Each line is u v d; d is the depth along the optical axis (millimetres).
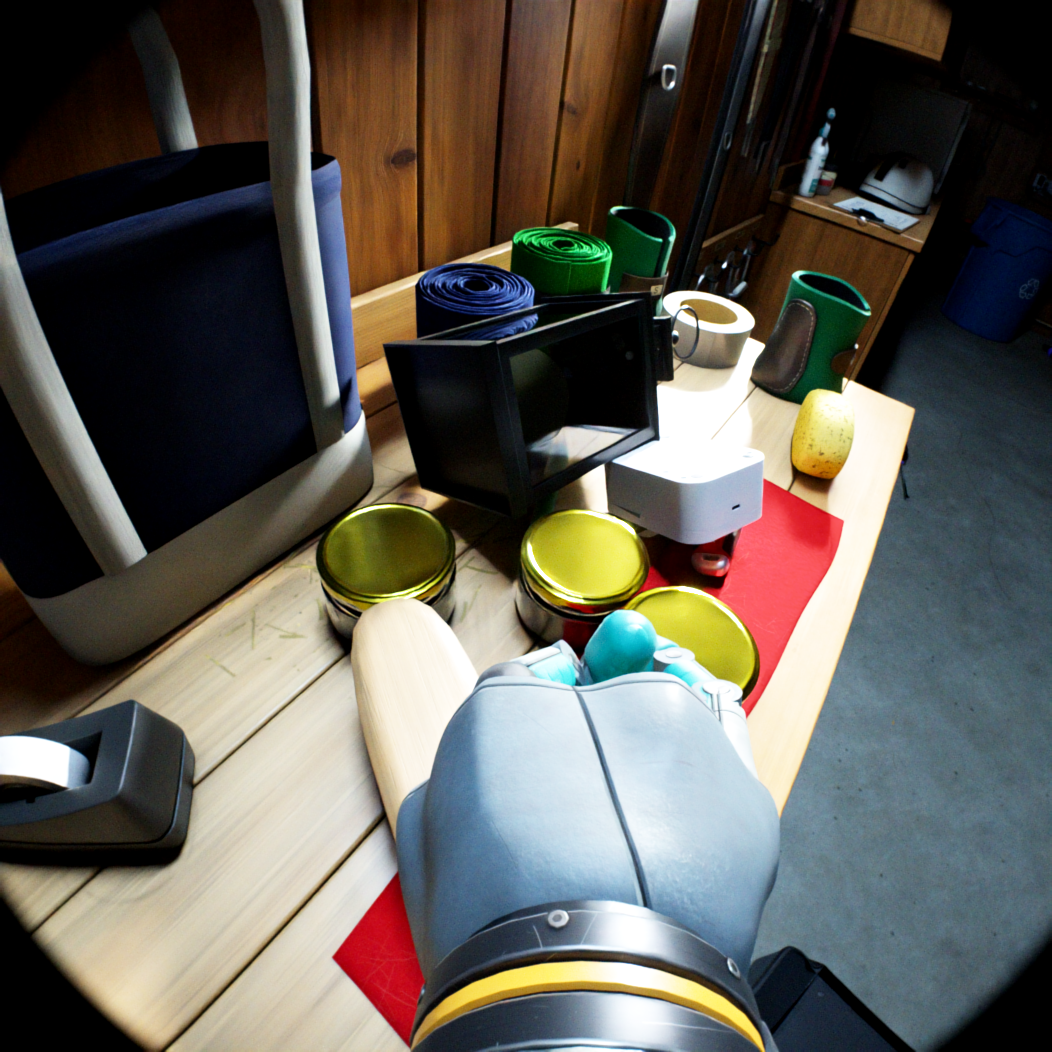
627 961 77
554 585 345
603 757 113
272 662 350
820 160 1549
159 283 251
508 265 731
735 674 314
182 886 254
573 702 127
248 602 379
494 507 396
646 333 434
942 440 2392
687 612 342
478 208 663
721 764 118
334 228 327
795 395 650
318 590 393
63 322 221
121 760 234
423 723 265
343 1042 220
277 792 295
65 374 232
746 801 114
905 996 923
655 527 422
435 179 586
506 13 543
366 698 271
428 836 116
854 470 573
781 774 335
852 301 623
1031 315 3688
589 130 764
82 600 292
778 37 996
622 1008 68
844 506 528
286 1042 215
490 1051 64
